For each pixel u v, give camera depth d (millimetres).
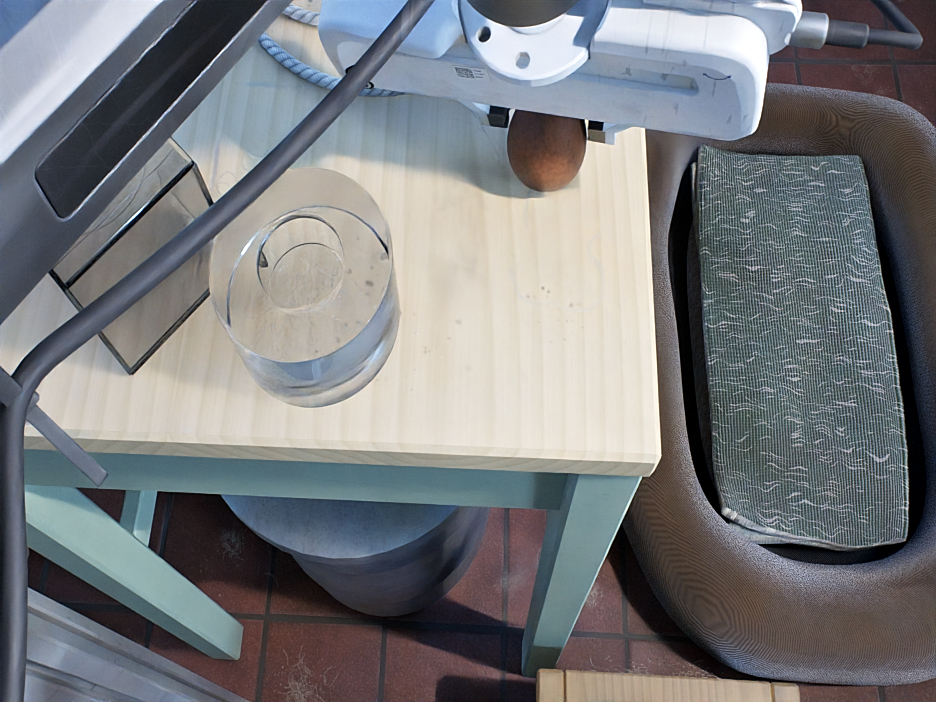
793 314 1120
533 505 528
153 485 539
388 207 473
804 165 1209
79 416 435
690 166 1224
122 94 142
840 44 321
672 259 1253
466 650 1083
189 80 155
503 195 473
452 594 1108
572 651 1076
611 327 441
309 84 506
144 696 669
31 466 521
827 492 1027
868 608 935
